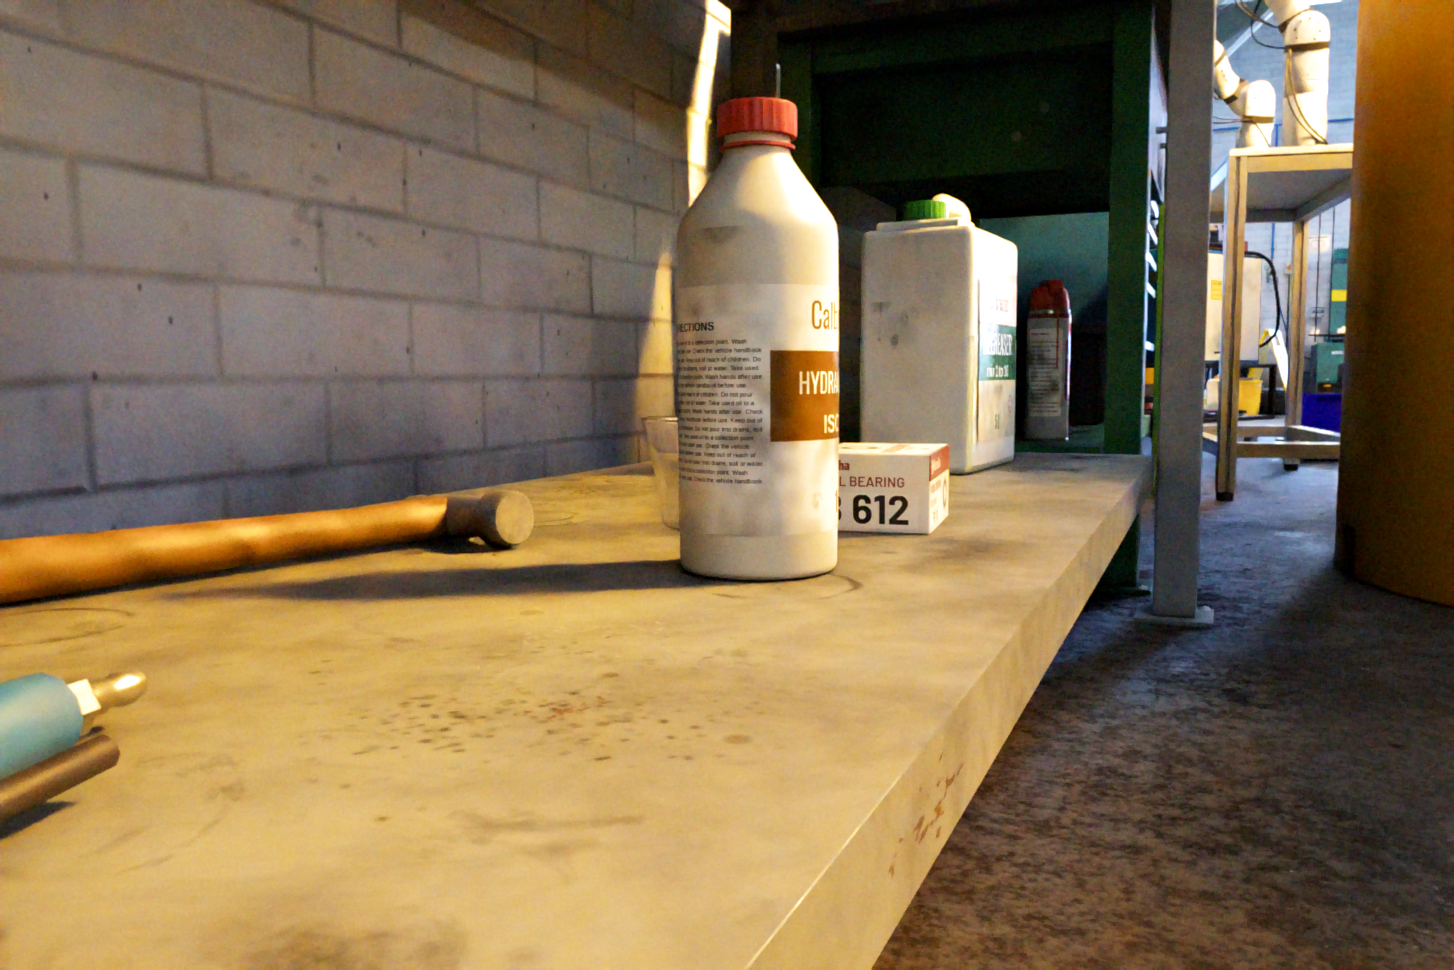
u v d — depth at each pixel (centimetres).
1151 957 58.1
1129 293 152.8
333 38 95.2
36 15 71.3
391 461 104.0
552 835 25.1
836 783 28.2
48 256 72.7
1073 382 222.6
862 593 52.7
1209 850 71.1
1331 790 81.1
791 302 54.4
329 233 95.7
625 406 144.6
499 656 41.2
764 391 54.5
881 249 115.1
